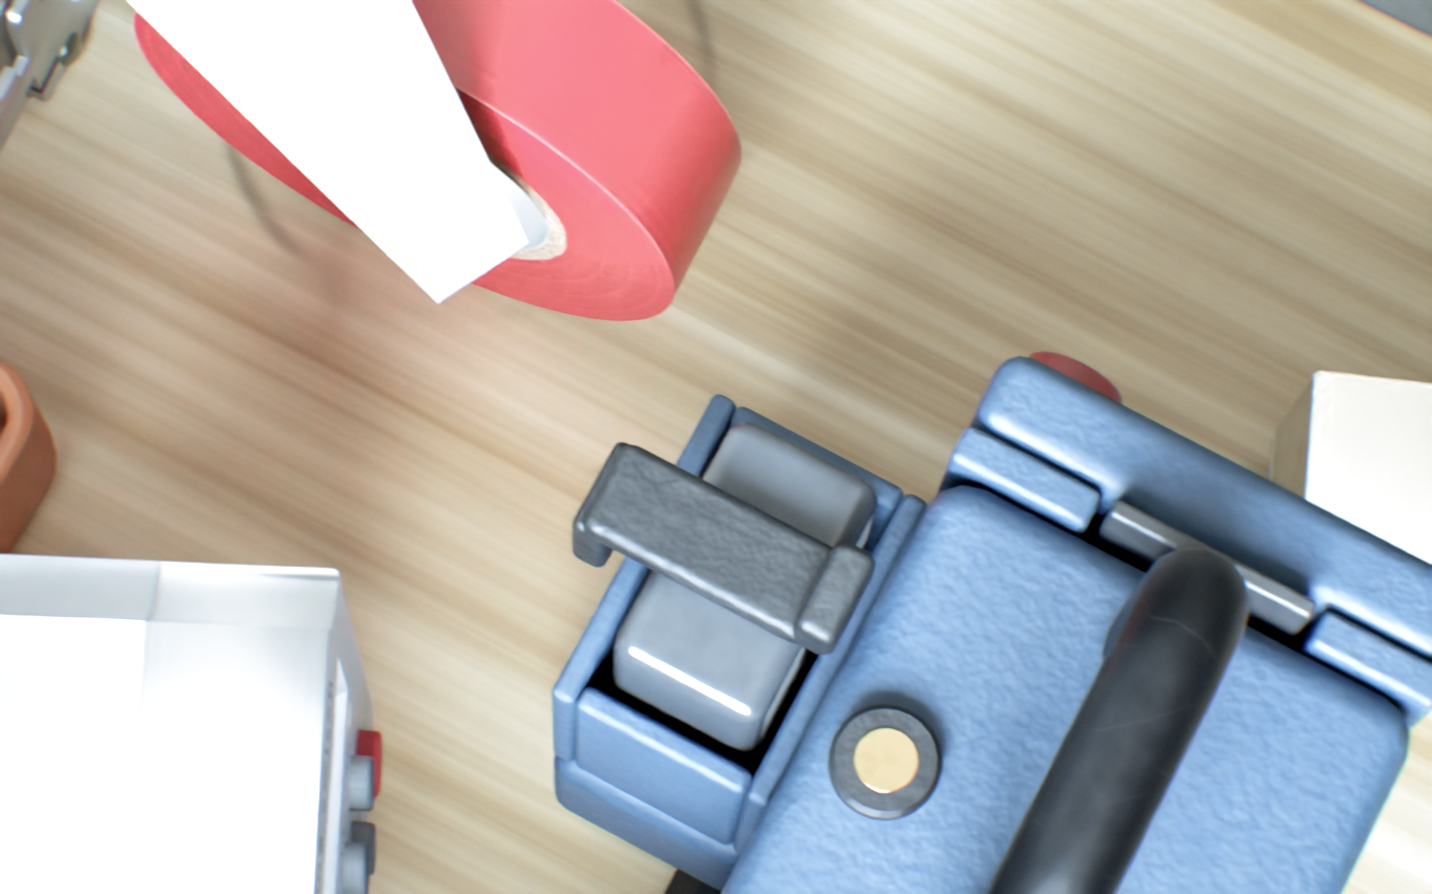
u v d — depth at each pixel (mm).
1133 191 495
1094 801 346
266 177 491
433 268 432
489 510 480
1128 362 489
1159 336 490
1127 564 398
